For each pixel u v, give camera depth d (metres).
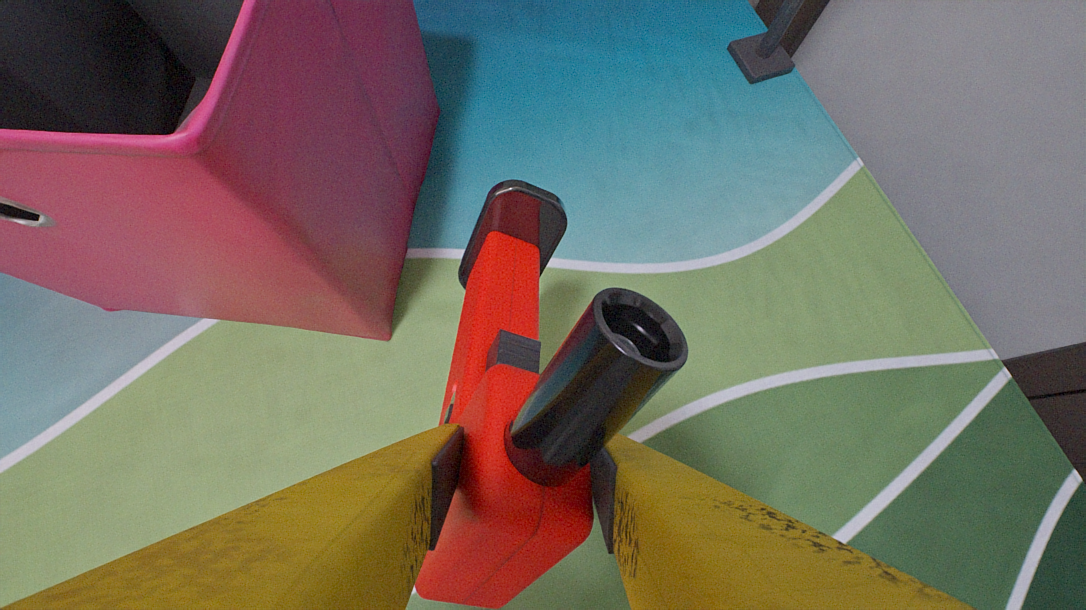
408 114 0.403
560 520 0.093
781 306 0.455
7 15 0.314
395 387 0.410
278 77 0.205
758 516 0.058
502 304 0.179
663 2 0.583
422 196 0.473
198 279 0.296
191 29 0.427
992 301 0.720
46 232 0.241
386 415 0.401
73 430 0.383
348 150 0.290
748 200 0.493
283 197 0.220
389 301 0.402
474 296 0.189
